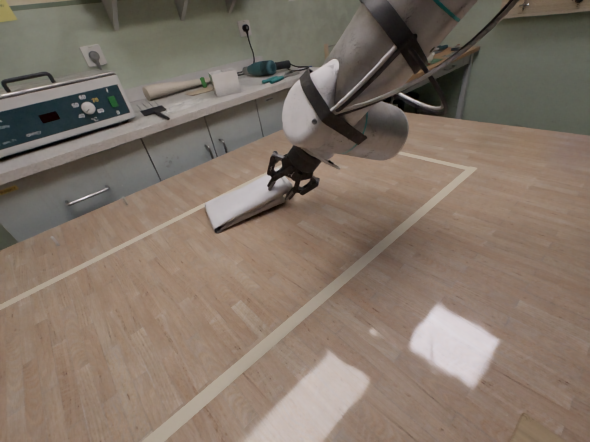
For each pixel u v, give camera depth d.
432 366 0.403
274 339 0.470
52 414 0.420
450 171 0.822
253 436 0.364
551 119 2.189
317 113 0.375
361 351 0.434
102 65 1.350
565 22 1.900
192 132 1.170
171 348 0.482
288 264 0.606
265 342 0.467
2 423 0.420
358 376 0.406
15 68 1.170
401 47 0.312
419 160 0.900
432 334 0.441
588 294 0.459
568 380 0.367
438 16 0.299
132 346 0.495
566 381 0.367
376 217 0.695
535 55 2.083
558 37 1.956
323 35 2.146
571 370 0.376
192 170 1.079
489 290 0.490
